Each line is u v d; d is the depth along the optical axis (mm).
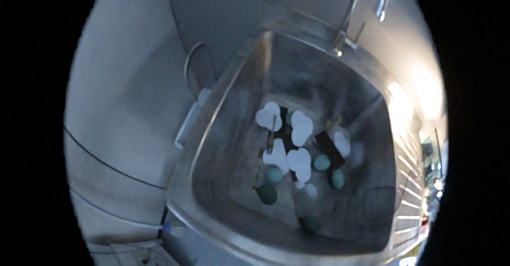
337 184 415
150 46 436
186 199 183
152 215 695
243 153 509
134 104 450
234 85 291
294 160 482
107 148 282
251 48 327
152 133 646
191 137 224
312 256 149
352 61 345
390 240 113
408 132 246
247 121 487
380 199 227
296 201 436
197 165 220
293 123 504
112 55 207
